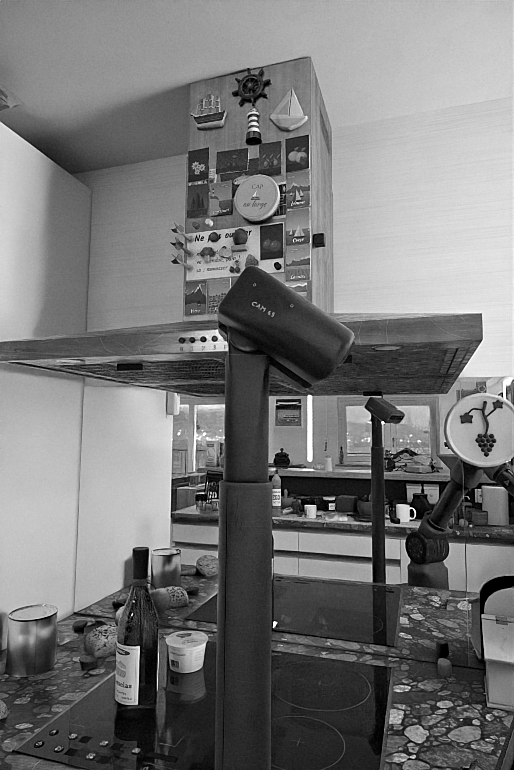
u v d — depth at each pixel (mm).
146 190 1534
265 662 460
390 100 1256
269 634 468
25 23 1030
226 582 463
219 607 469
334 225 1343
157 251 1501
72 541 1465
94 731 879
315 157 1117
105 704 967
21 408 1288
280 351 448
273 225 1089
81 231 1535
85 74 1174
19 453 1278
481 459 1159
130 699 909
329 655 1198
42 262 1371
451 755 827
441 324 757
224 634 460
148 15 1007
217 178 1146
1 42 1080
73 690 1025
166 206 1507
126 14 1005
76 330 1502
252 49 1094
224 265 1119
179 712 942
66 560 1438
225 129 1156
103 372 1216
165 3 979
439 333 757
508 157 1225
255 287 448
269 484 479
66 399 1453
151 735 869
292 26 1031
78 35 1059
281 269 1077
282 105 1105
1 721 913
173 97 1252
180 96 1248
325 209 1229
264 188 1081
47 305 1386
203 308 1122
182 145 1460
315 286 1085
